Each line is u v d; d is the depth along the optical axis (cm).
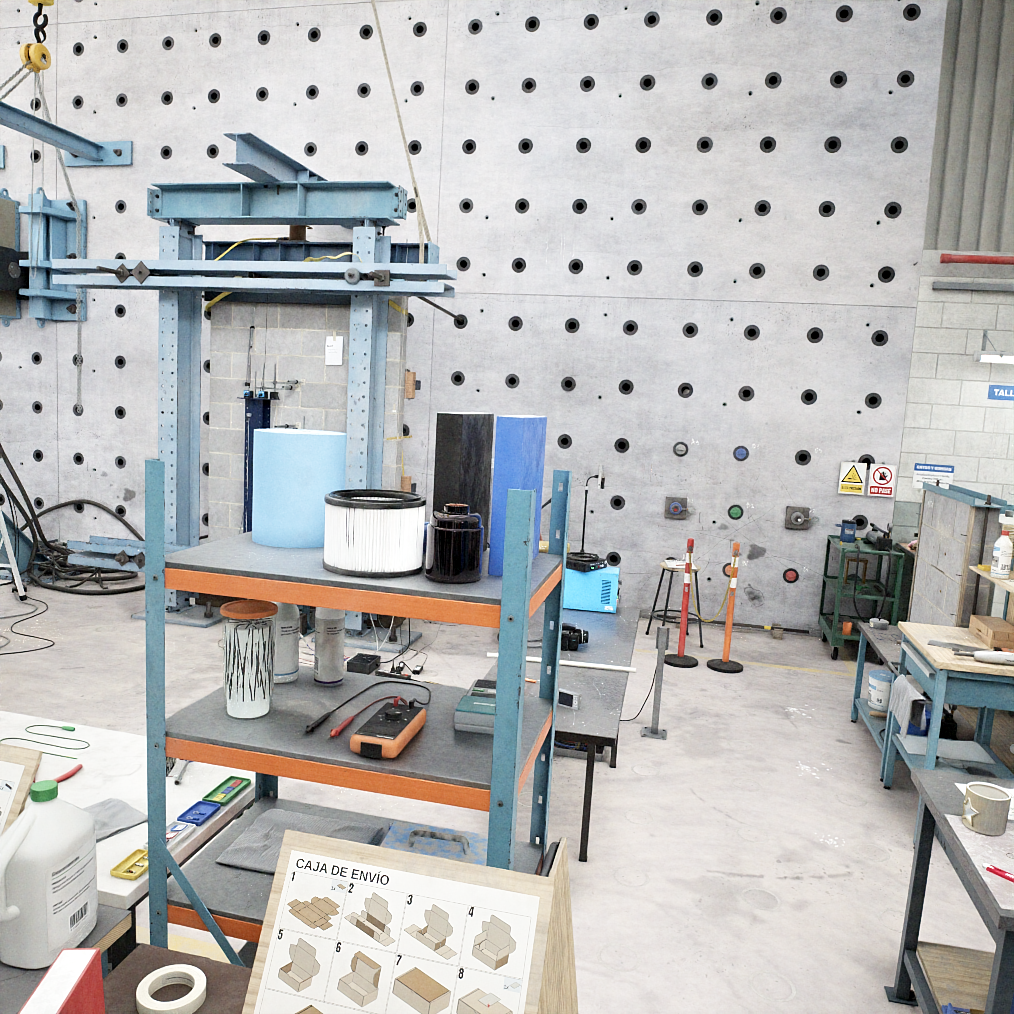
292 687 177.0
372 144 729.3
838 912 305.8
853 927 296.9
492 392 731.1
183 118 766.6
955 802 235.0
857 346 659.9
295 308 631.4
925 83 626.6
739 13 650.3
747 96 656.3
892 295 649.7
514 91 696.6
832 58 639.1
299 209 582.6
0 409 850.0
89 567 725.7
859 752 455.9
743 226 668.6
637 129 678.1
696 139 668.8
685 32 660.9
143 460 818.2
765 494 689.3
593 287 701.0
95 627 605.1
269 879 163.9
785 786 409.4
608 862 332.7
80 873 139.5
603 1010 249.7
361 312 577.6
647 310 693.3
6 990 128.7
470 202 716.1
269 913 132.4
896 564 672.4
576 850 340.5
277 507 164.9
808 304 664.5
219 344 649.2
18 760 146.9
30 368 835.8
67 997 97.8
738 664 593.7
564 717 292.7
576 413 716.7
